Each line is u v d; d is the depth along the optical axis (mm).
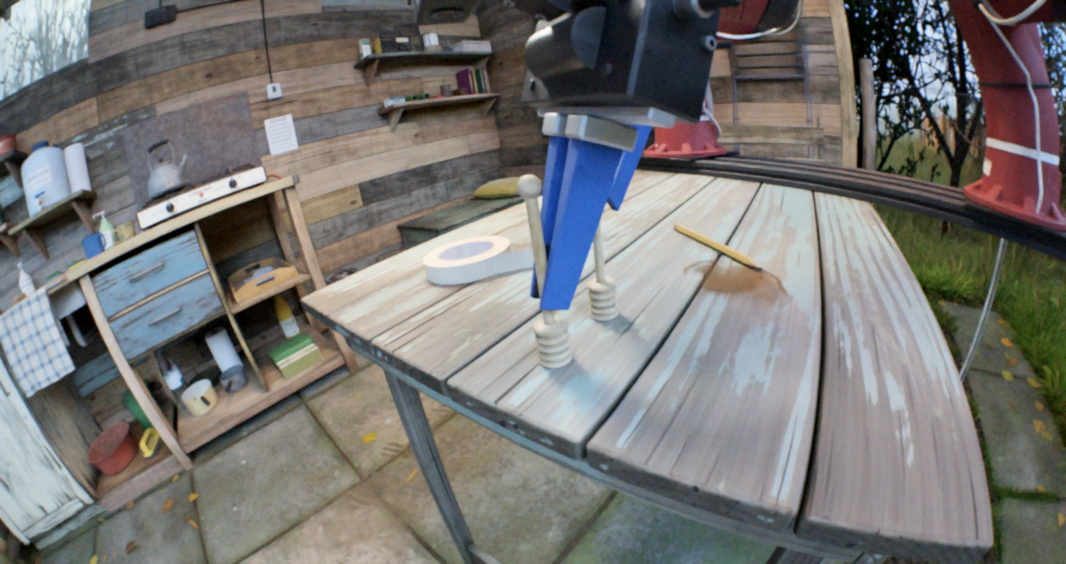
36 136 545
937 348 140
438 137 2297
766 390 163
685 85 122
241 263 1526
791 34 1152
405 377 347
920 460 90
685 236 392
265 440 1136
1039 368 478
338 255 1932
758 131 1018
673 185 666
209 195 1052
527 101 205
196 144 1238
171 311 901
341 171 1861
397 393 458
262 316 1641
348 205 1932
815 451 123
